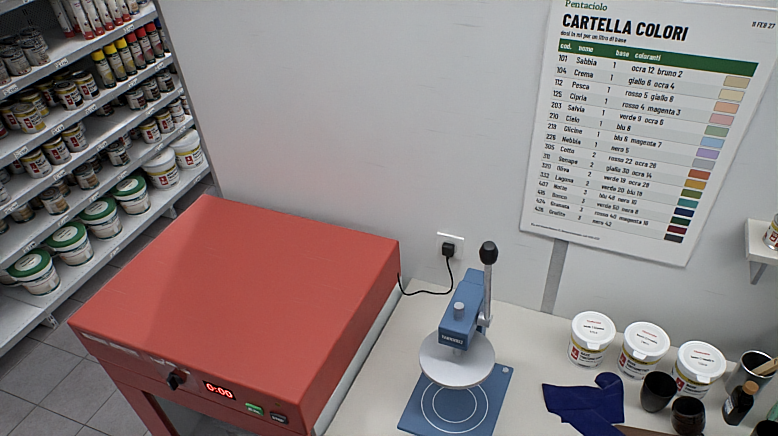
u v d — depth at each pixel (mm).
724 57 1047
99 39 2844
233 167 1786
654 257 1415
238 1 1361
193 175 3927
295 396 1264
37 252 2859
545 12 1117
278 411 1317
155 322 1433
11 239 2777
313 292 1497
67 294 2932
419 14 1216
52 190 2872
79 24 2772
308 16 1319
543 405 1474
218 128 1690
